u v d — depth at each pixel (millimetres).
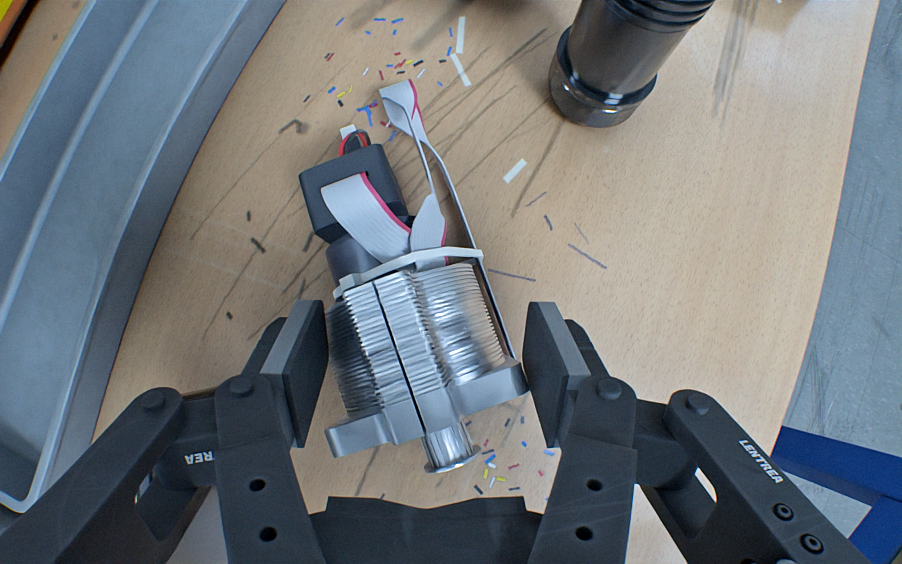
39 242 180
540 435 176
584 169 184
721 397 177
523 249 182
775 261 181
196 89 160
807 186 184
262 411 80
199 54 187
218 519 139
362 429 118
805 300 180
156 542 69
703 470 74
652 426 87
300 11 191
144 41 188
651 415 90
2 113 189
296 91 188
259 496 57
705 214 183
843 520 982
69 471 61
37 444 171
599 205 183
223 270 181
